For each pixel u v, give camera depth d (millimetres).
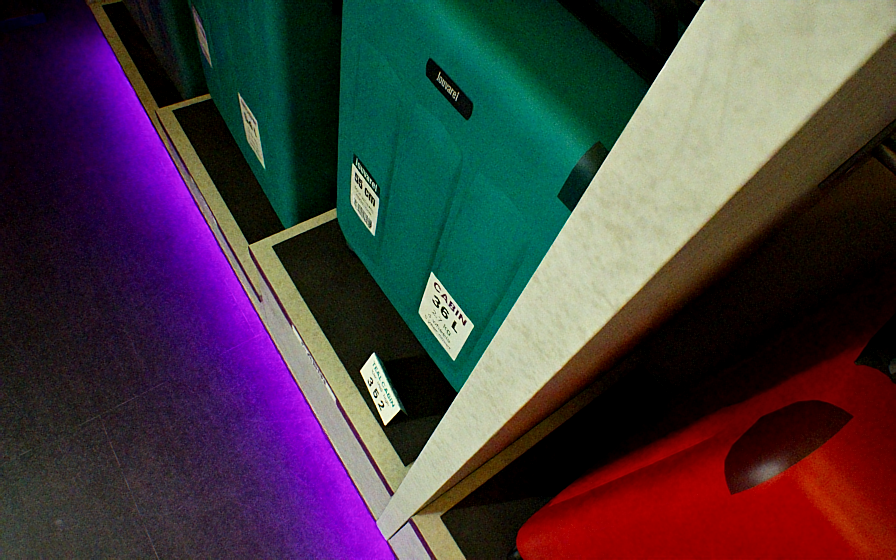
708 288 612
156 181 1389
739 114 130
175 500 1043
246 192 1101
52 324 1163
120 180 1371
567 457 757
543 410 508
